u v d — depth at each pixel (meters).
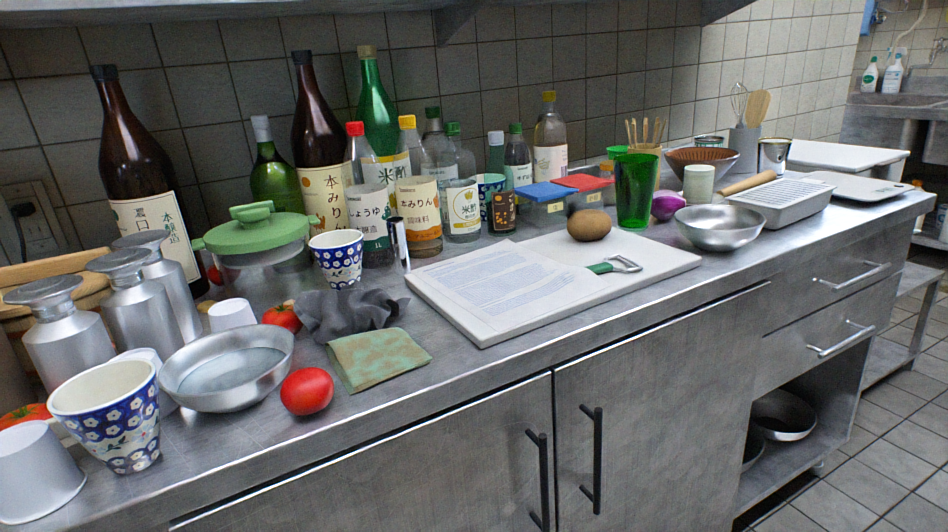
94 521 0.476
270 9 0.800
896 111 2.518
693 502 1.020
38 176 0.844
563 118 1.307
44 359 0.568
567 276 0.810
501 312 0.738
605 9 1.267
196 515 0.526
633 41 1.338
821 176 1.255
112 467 0.507
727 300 0.859
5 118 0.803
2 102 0.795
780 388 1.571
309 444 0.560
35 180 0.842
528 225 1.143
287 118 0.997
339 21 0.988
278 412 0.595
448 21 1.019
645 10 1.326
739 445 1.039
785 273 0.965
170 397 0.613
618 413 0.810
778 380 1.084
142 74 0.868
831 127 1.890
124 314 0.639
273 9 0.803
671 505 0.981
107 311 0.638
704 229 0.881
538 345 0.685
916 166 2.997
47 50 0.802
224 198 0.987
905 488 1.427
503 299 0.776
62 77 0.820
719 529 1.114
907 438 1.592
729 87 1.564
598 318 0.738
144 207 0.820
